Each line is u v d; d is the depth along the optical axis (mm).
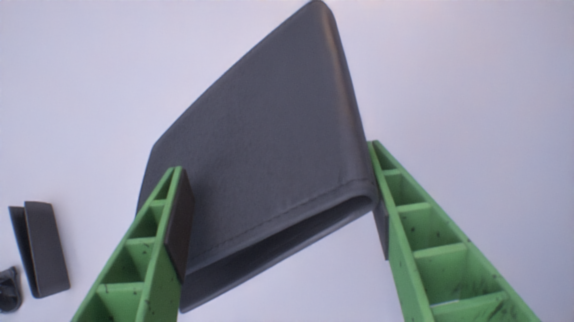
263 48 157
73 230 484
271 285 478
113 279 104
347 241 483
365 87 501
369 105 498
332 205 108
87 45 508
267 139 133
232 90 160
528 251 480
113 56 506
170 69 504
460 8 511
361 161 110
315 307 475
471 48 506
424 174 490
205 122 165
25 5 517
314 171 116
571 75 503
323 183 112
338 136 115
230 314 475
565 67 504
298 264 480
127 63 505
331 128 117
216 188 141
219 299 476
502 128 495
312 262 480
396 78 502
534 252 479
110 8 514
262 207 123
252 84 151
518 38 507
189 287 168
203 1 513
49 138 496
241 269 145
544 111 497
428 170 490
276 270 480
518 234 482
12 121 499
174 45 507
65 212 487
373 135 495
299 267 480
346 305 475
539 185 488
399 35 507
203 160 153
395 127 496
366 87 501
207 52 506
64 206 487
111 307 100
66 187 490
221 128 154
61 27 512
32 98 502
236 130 147
